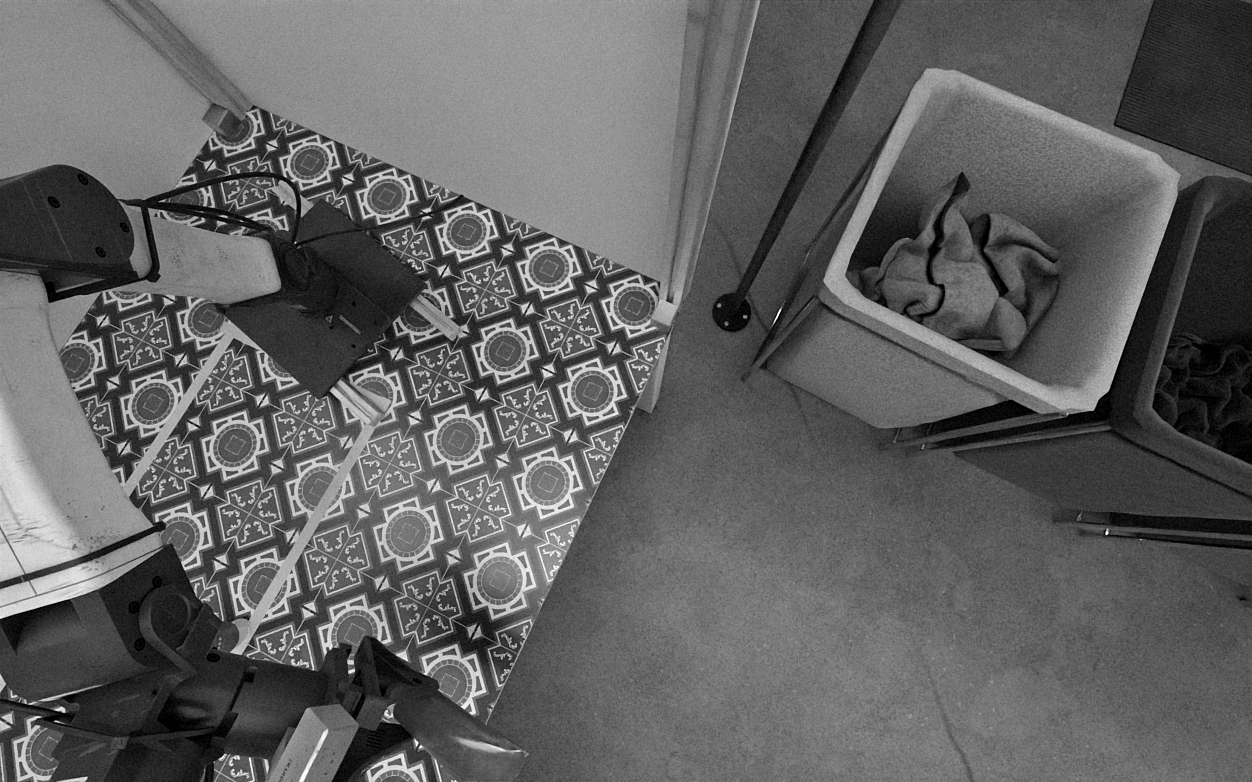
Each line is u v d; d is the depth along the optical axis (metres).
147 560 0.341
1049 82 1.746
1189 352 0.961
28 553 0.299
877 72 1.761
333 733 0.337
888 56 1.773
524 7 0.389
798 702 1.388
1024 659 1.402
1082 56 1.764
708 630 1.425
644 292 0.754
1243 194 0.887
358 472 0.708
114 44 0.659
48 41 0.604
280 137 0.811
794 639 1.418
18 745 0.648
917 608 1.430
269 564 0.686
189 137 0.786
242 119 0.815
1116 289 0.871
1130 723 1.368
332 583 0.681
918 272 0.977
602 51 0.395
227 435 0.720
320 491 0.704
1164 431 0.803
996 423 1.014
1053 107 1.727
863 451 1.515
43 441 0.309
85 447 0.332
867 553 1.460
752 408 1.543
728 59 0.312
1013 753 1.358
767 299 1.609
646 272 0.746
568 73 0.434
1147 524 1.319
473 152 0.640
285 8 0.531
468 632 0.667
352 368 0.737
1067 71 1.753
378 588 0.679
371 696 0.391
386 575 0.682
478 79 0.497
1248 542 1.101
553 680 1.406
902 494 1.490
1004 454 1.209
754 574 1.452
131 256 0.394
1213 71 1.740
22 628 0.314
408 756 0.640
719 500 1.493
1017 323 0.987
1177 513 1.092
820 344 1.117
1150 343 0.838
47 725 0.323
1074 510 1.475
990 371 0.827
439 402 0.726
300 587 0.680
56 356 0.328
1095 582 1.437
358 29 0.509
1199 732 1.362
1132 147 0.898
